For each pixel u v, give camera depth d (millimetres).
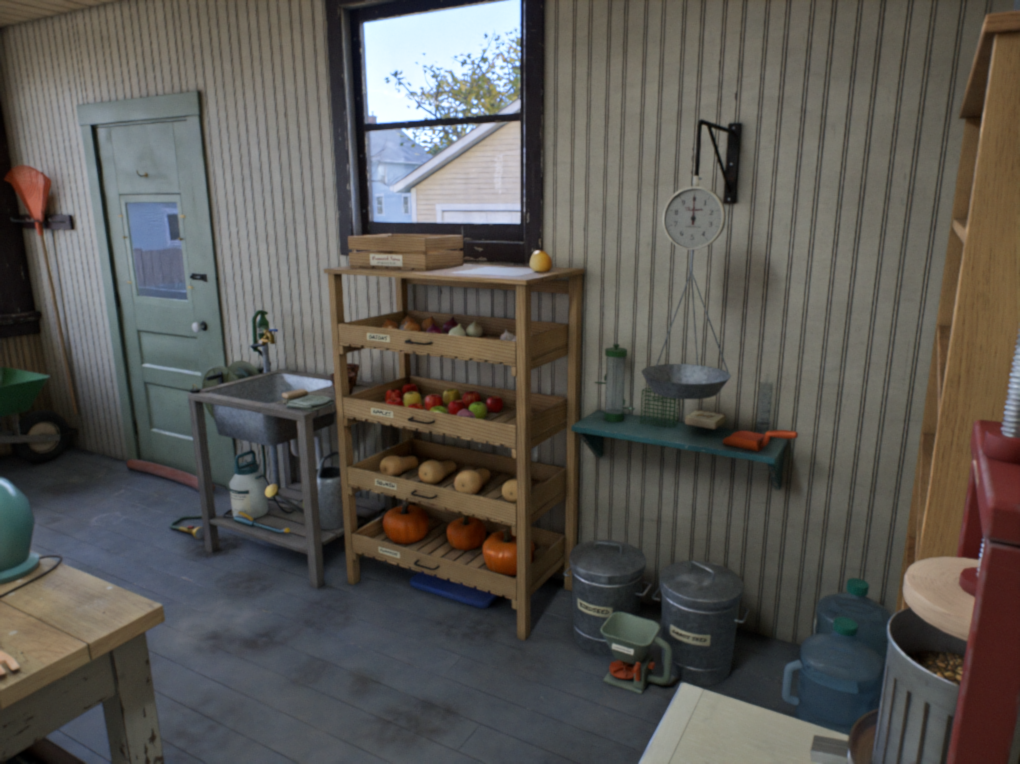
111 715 1447
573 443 2920
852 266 2343
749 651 2668
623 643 2408
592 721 2309
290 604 2989
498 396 2993
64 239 4470
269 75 3374
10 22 4195
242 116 3514
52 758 1609
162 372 4277
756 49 2342
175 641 2739
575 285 2766
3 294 4622
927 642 781
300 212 3464
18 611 1407
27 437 4441
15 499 1517
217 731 2271
